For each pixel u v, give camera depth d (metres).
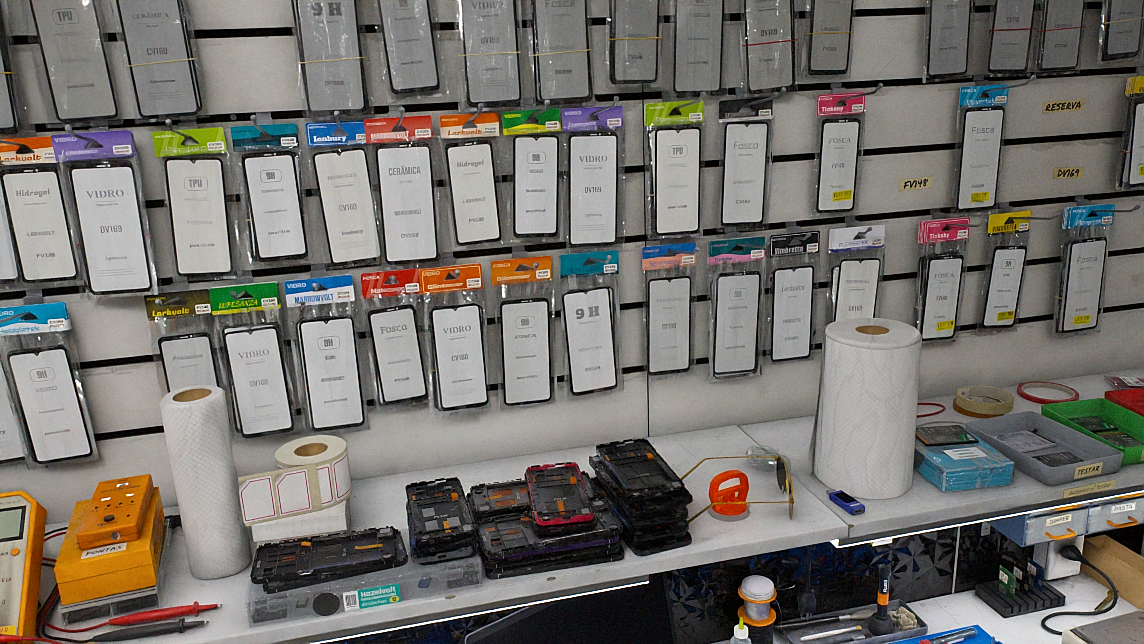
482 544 1.026
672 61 1.247
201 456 1.011
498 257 1.260
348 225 1.187
